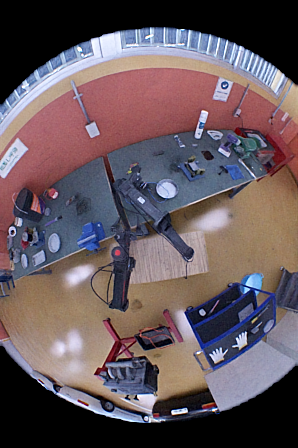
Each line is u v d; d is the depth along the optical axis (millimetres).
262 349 794
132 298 1399
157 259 807
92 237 646
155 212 530
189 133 998
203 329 867
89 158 890
